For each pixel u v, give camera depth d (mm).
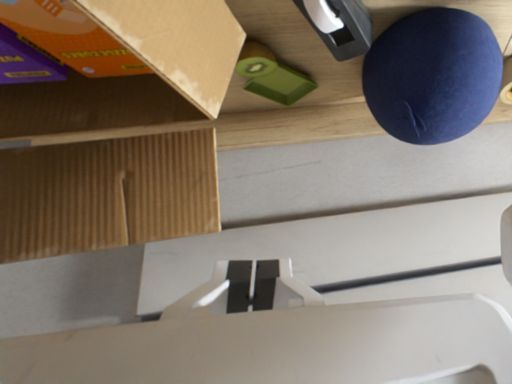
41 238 348
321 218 582
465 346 120
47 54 324
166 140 374
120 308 522
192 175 371
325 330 111
